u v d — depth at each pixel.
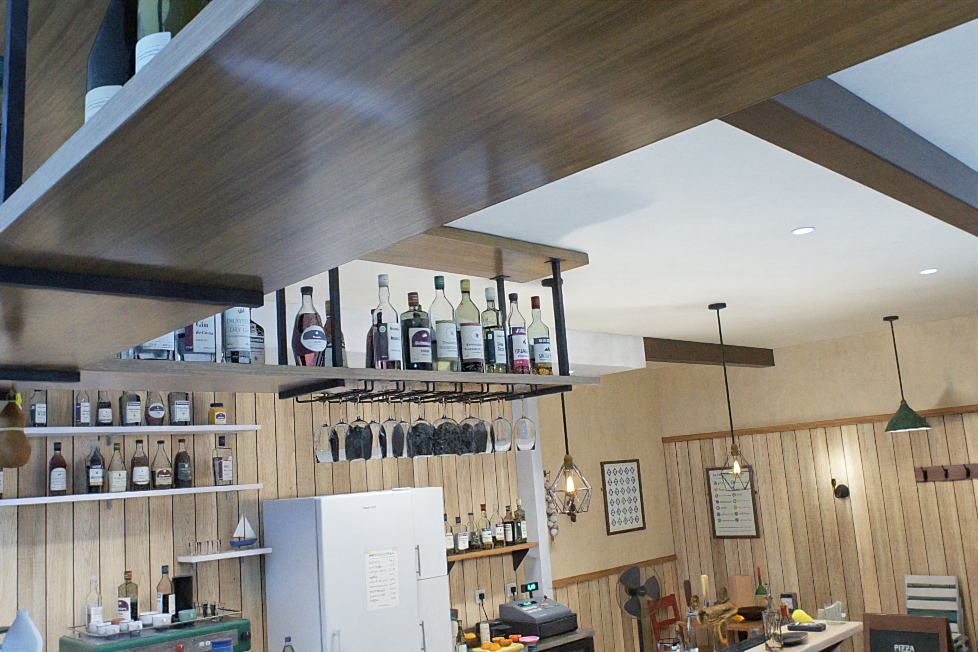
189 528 4.399
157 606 3.987
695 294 4.264
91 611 3.842
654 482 7.269
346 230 1.000
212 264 1.101
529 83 0.655
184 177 0.792
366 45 0.579
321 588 4.230
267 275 1.180
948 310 5.456
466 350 2.786
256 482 4.711
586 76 0.650
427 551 4.801
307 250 1.071
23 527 3.853
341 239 1.035
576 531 6.473
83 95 1.591
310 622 4.282
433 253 2.930
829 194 2.744
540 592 5.905
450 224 2.763
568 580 6.292
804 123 1.755
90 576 3.888
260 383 2.362
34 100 1.593
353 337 3.942
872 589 6.084
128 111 0.656
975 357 5.699
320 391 2.472
